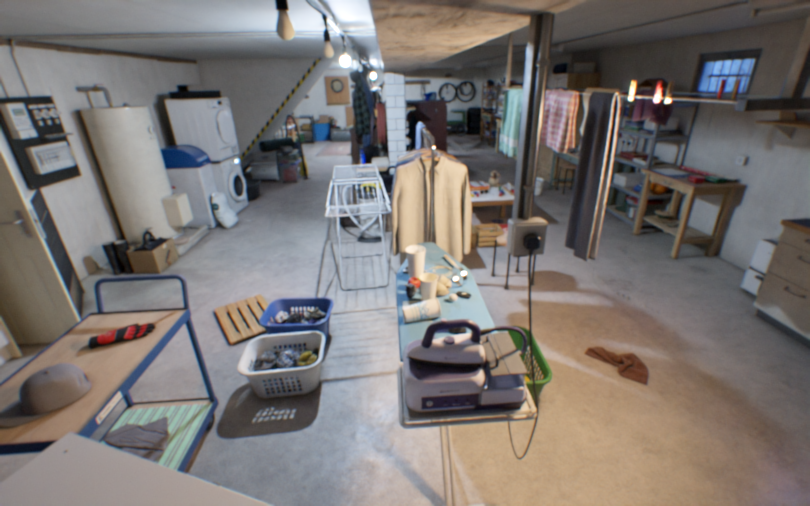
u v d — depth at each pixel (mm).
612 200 5708
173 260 4356
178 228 4779
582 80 6332
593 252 1922
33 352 2926
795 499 1799
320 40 4049
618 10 2629
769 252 3246
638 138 5474
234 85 6915
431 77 13563
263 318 2854
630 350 2802
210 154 5454
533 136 877
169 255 4284
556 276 3872
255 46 4525
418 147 3054
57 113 3719
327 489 1891
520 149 927
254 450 2101
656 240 4665
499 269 4041
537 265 4109
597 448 2068
